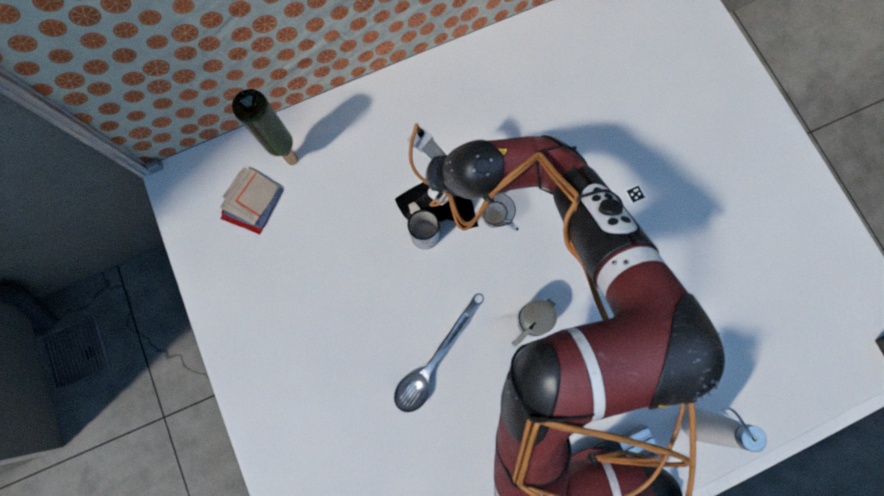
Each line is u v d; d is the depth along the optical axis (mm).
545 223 1330
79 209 1616
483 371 1254
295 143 1386
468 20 1390
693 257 1306
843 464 1904
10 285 1801
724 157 1362
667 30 1444
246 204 1338
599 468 831
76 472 1935
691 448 591
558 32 1446
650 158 1364
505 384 600
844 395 1229
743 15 2311
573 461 864
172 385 2000
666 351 534
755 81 1407
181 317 2056
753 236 1315
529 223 1330
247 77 1225
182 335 2041
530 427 556
